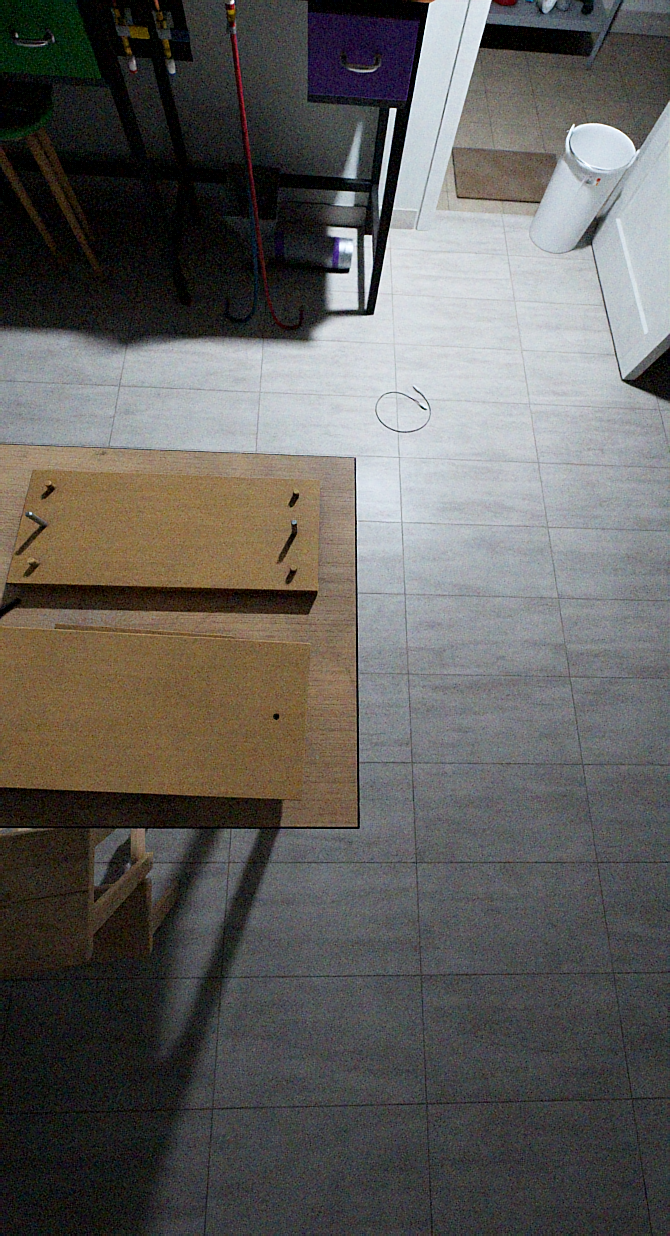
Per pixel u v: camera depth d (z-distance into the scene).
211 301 1.504
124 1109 0.889
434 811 1.076
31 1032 0.917
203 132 1.374
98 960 0.770
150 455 0.420
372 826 1.059
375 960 0.982
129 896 0.800
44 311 1.458
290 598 0.386
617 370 1.501
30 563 0.359
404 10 0.883
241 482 0.399
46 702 0.306
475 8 1.109
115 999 0.939
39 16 0.833
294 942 0.984
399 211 1.586
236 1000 0.949
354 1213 0.861
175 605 0.379
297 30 1.157
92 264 1.437
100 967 0.954
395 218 1.610
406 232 1.644
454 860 1.047
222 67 1.229
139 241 1.567
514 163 1.777
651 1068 0.949
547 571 1.274
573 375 1.486
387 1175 0.879
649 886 1.051
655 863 1.066
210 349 1.445
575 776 1.115
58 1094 0.891
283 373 1.431
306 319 1.501
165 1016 0.935
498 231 1.668
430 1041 0.944
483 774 1.106
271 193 1.419
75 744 0.299
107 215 1.596
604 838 1.076
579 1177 0.892
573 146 1.476
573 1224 0.871
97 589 0.380
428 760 1.109
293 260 1.519
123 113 0.993
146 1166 0.866
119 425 1.346
